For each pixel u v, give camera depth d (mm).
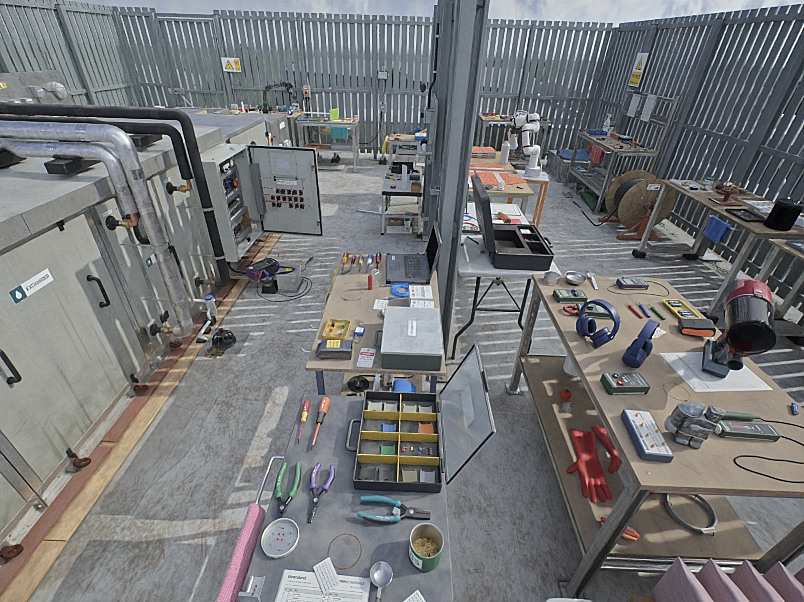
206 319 2924
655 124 4831
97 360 2027
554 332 3018
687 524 1495
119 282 2161
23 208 1584
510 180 3600
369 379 2121
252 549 1015
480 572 1625
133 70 6647
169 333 2466
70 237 1835
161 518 1771
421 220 4870
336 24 6267
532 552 1695
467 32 1604
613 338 1533
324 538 1001
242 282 3483
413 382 2111
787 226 2724
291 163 3352
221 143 3267
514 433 2216
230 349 2741
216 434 2155
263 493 1882
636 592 1581
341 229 4565
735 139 3843
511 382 2468
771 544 1751
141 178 1931
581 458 1734
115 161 1883
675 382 1427
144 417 2221
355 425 1300
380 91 6744
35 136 1820
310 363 1515
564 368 2203
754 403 1351
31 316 1658
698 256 4111
